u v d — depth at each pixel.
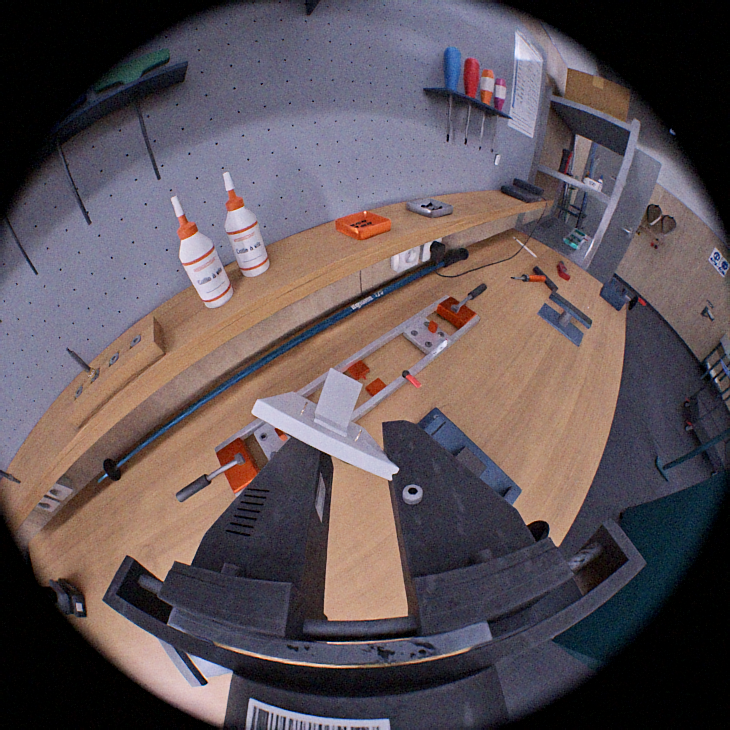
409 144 0.350
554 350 0.489
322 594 0.051
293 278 0.283
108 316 0.219
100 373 0.176
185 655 0.105
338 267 0.293
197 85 0.104
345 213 0.397
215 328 0.230
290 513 0.062
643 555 0.355
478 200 0.509
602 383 0.421
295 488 0.071
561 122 0.548
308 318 0.542
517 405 0.412
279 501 0.066
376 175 0.371
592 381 0.428
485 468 0.283
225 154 0.204
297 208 0.334
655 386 1.277
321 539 0.066
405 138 0.335
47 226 0.079
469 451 0.300
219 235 0.282
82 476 0.278
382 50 0.161
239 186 0.250
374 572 0.267
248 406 0.436
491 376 0.455
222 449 0.343
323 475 0.087
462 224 0.397
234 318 0.239
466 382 0.450
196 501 0.322
